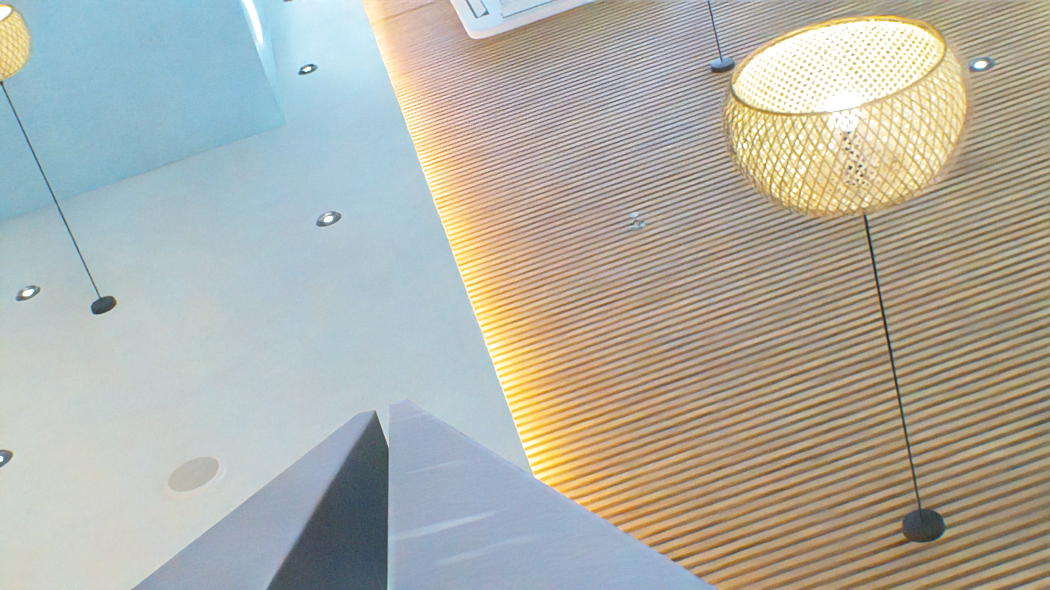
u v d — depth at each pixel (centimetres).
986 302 435.5
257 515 10.9
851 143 293.7
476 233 559.8
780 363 441.3
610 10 708.7
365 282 537.4
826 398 419.6
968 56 566.1
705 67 624.4
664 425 430.3
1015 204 473.7
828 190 323.9
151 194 660.8
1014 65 549.9
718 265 494.5
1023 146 502.0
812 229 495.4
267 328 529.7
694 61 633.8
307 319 526.9
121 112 670.8
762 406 424.8
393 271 538.3
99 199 673.0
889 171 295.7
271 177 639.0
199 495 454.9
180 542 437.4
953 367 416.2
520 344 487.6
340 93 697.2
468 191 590.8
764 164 305.2
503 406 448.4
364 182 608.2
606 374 459.7
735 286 480.1
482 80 680.5
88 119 669.9
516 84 665.7
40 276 621.6
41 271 625.5
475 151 619.8
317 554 10.6
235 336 531.4
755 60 327.9
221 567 10.1
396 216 574.4
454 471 10.6
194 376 516.0
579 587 8.2
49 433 511.7
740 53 626.6
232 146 680.6
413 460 11.0
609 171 571.0
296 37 780.6
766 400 426.5
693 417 430.1
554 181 577.0
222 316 546.8
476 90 672.9
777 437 412.4
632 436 430.2
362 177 612.8
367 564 11.5
